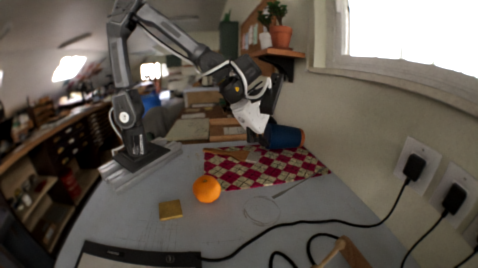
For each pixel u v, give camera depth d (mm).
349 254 167
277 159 481
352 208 282
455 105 78
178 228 254
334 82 385
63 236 667
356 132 327
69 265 110
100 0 1218
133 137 363
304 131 571
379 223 214
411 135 180
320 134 477
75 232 177
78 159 1434
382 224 220
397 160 212
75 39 2091
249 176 405
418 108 160
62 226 687
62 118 950
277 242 233
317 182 379
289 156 497
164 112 1108
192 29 4198
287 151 528
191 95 2114
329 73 376
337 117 392
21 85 1363
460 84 76
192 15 2957
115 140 2017
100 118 1641
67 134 978
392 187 219
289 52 486
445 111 104
